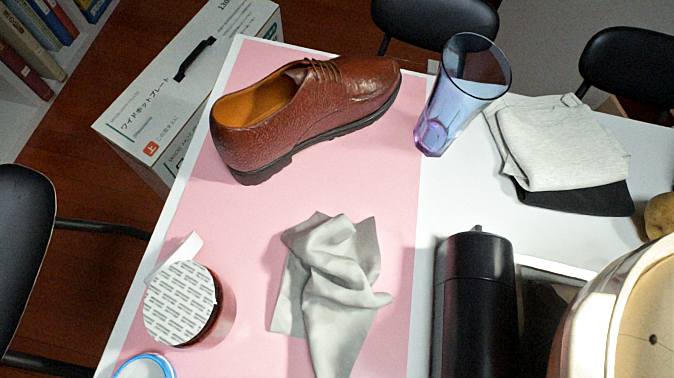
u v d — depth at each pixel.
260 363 0.353
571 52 1.092
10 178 0.468
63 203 1.146
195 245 0.349
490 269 0.325
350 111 0.434
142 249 1.095
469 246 0.342
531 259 0.366
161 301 0.286
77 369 0.516
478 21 0.656
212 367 0.349
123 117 0.816
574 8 1.062
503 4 1.397
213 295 0.290
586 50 0.656
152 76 0.872
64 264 1.063
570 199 0.440
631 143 0.501
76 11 1.349
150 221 1.135
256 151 0.373
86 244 1.093
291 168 0.450
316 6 1.617
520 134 0.469
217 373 0.347
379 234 0.419
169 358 0.351
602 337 0.207
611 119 0.518
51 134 1.253
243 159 0.373
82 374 0.521
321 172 0.450
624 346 0.210
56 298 1.021
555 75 1.169
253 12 0.990
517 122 0.477
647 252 0.230
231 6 0.996
